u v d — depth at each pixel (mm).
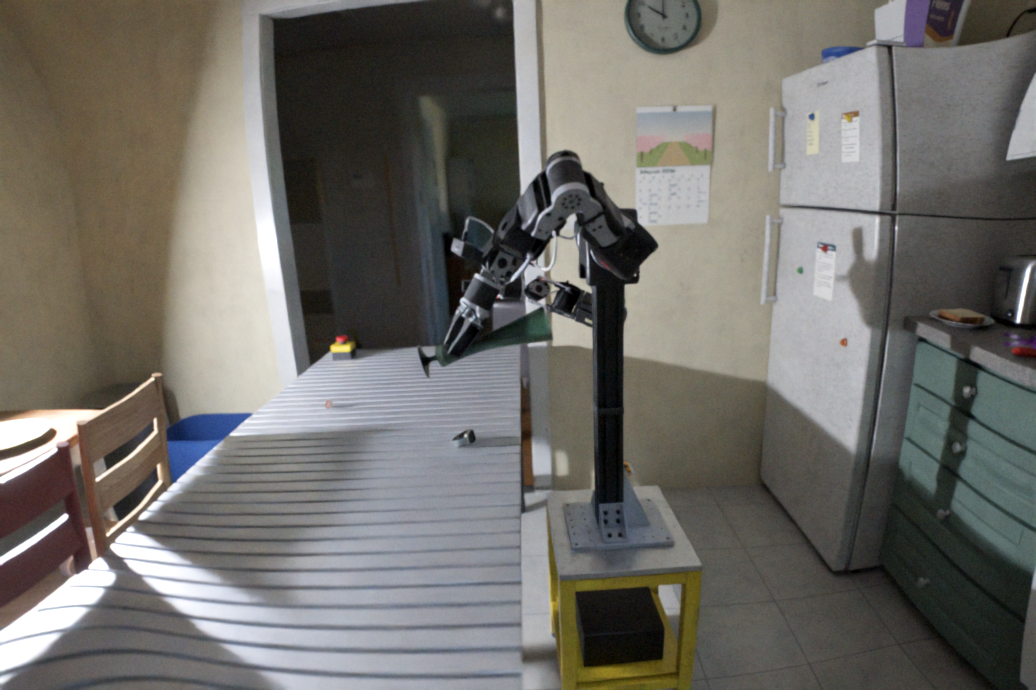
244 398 2416
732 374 2378
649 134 2121
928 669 1372
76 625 707
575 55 2057
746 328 2325
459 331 1109
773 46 2036
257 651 690
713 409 2420
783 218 2144
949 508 1367
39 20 2006
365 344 4562
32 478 837
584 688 1329
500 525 973
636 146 2138
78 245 2229
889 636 1515
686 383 2389
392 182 4230
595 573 1238
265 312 2316
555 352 2355
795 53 2040
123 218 2209
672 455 2477
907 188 1490
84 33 2009
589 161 2156
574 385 2394
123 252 2247
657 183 2173
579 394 2404
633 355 2357
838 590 1779
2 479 796
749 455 2476
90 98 2070
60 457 907
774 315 2267
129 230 2223
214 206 2202
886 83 1413
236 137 2132
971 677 1353
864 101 1500
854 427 1693
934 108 1425
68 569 1136
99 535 1079
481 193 8362
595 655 1370
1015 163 1460
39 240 1999
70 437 1333
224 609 769
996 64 1393
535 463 2472
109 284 2283
